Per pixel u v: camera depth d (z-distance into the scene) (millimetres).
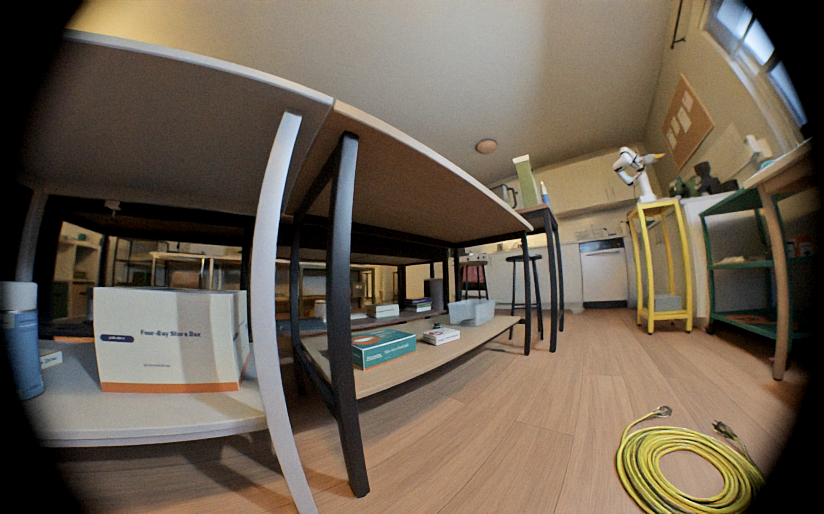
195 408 163
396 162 434
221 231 759
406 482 279
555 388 575
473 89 1568
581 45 793
